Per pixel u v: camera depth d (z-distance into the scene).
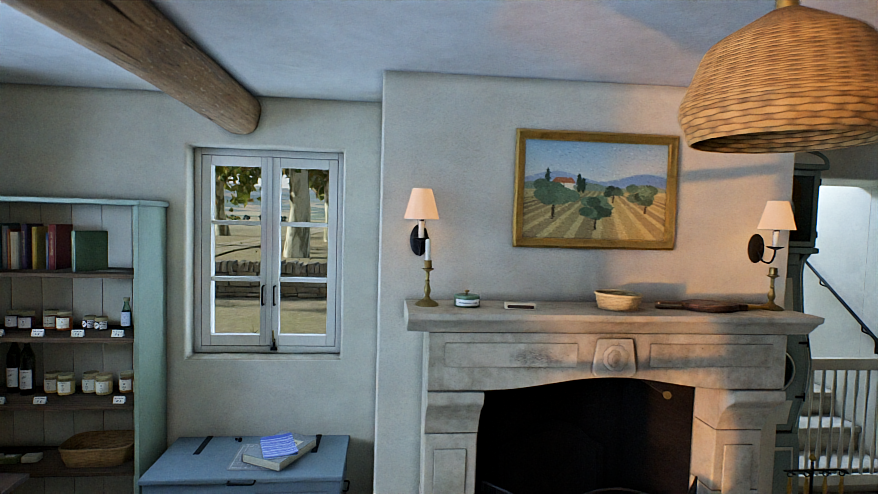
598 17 1.613
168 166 2.810
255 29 1.807
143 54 1.555
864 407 3.398
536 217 2.358
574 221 2.377
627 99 2.373
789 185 2.477
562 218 2.371
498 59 2.064
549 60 2.057
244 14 1.673
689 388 2.517
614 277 2.418
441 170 2.308
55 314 2.785
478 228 2.340
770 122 0.937
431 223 2.318
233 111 2.442
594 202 2.381
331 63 2.185
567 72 2.215
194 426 2.906
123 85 2.681
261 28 1.796
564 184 2.362
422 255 2.323
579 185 2.369
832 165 3.194
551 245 2.356
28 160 2.739
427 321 2.004
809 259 4.190
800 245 2.921
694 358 2.184
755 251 2.460
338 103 2.879
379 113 2.904
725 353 2.197
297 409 2.958
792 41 0.923
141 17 1.464
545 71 2.210
